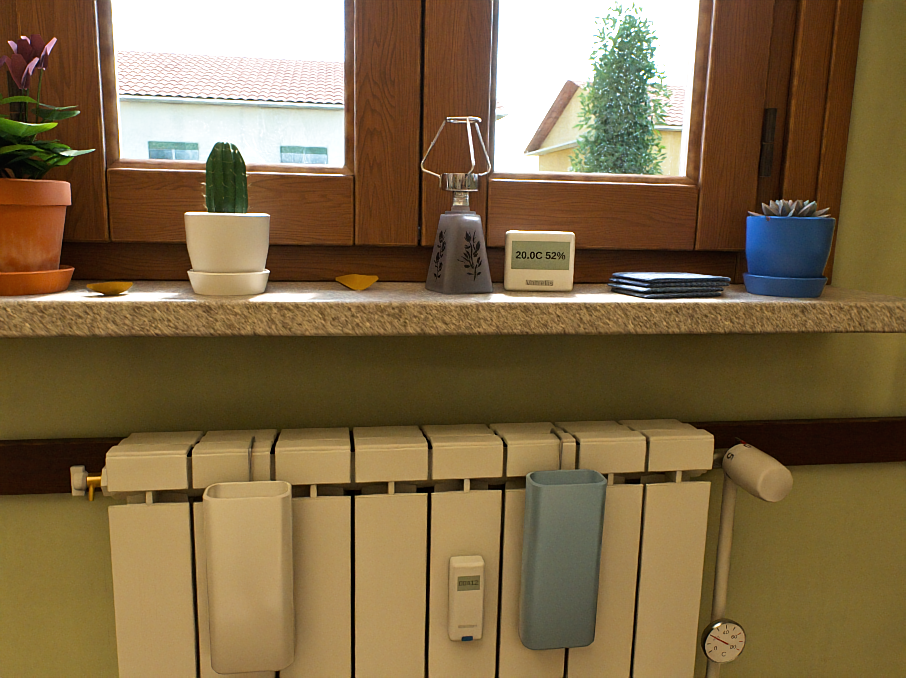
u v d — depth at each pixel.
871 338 0.954
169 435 0.783
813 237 0.758
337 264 0.827
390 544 0.761
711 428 0.922
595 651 0.823
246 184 0.701
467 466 0.759
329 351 0.843
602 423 0.863
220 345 0.823
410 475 0.751
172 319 0.645
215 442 0.753
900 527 1.014
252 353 0.830
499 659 0.807
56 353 0.796
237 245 0.675
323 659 0.772
